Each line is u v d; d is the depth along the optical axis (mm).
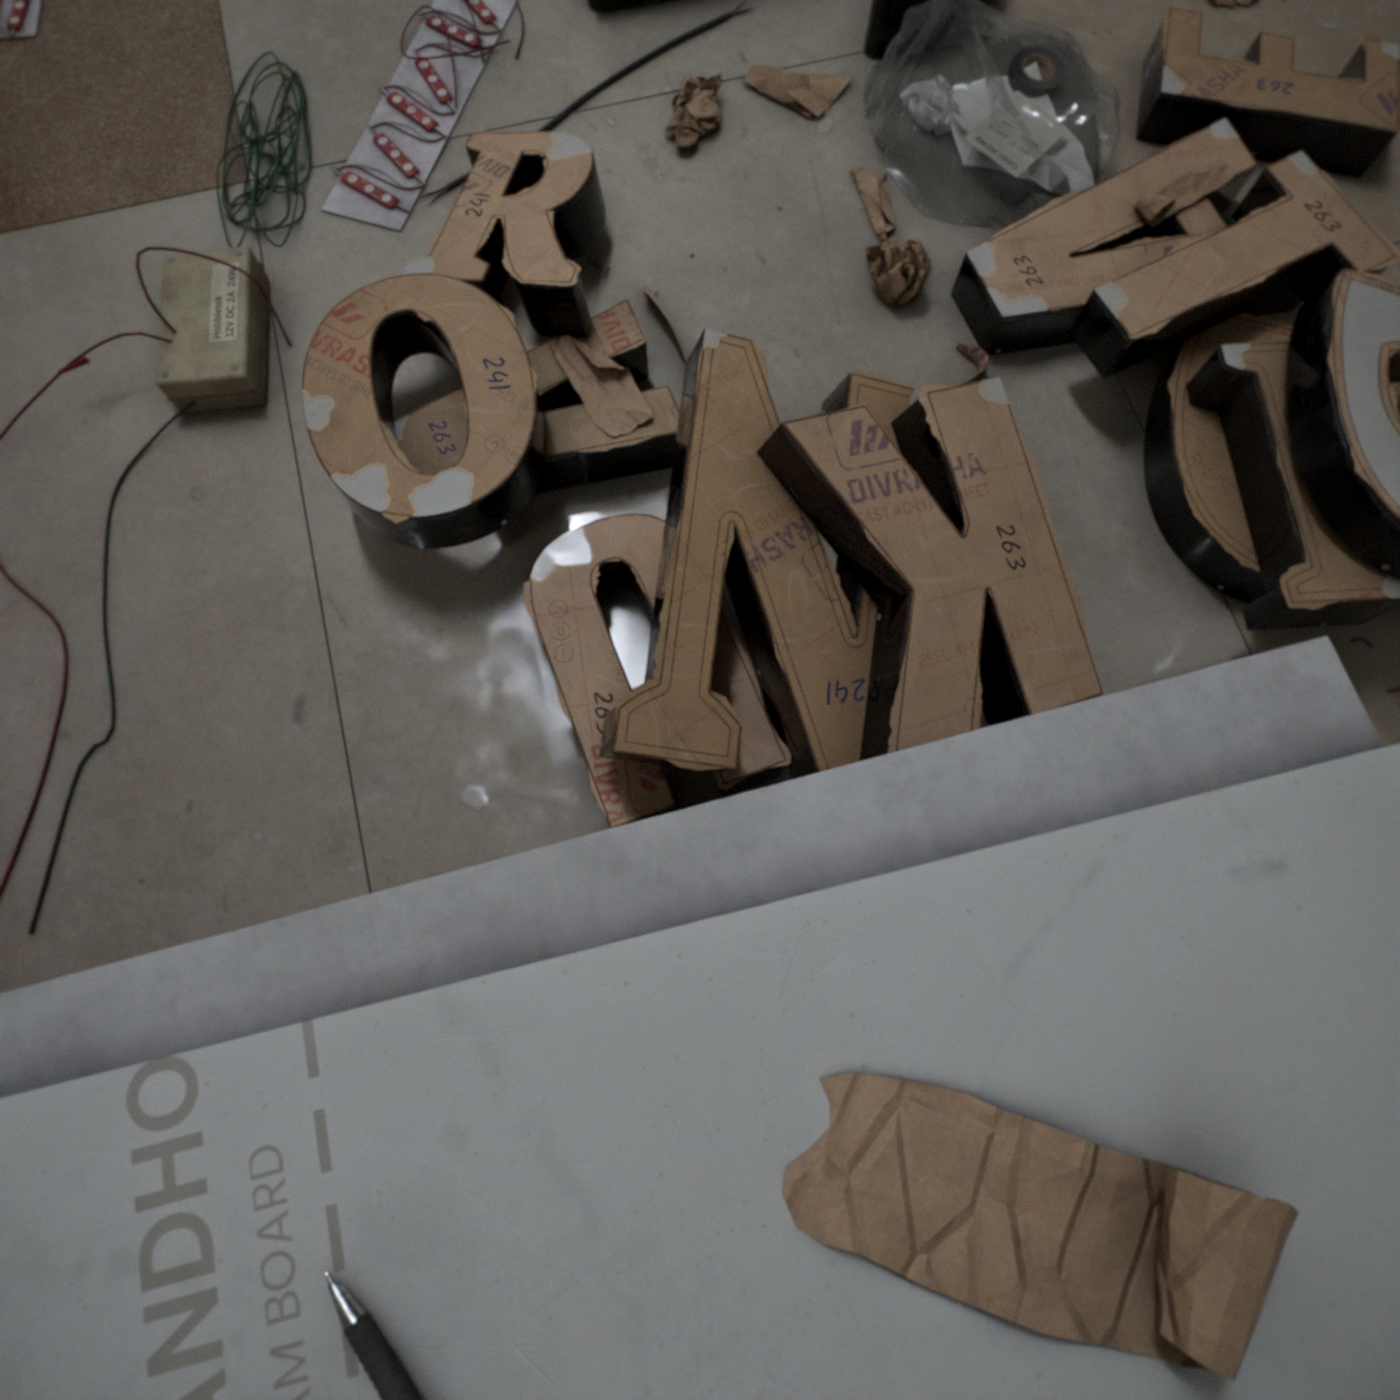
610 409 843
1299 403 754
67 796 797
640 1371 303
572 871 365
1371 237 833
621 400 846
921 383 923
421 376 925
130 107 1026
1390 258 826
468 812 797
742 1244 314
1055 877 350
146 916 771
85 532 874
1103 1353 305
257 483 889
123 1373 303
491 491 757
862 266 964
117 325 942
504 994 337
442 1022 334
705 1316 307
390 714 822
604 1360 304
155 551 868
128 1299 309
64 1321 307
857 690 726
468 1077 329
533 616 787
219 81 1037
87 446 901
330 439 771
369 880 780
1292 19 1066
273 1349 305
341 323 804
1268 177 858
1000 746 380
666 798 742
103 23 1062
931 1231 313
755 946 342
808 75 1009
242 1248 313
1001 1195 317
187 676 832
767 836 369
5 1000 350
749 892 363
